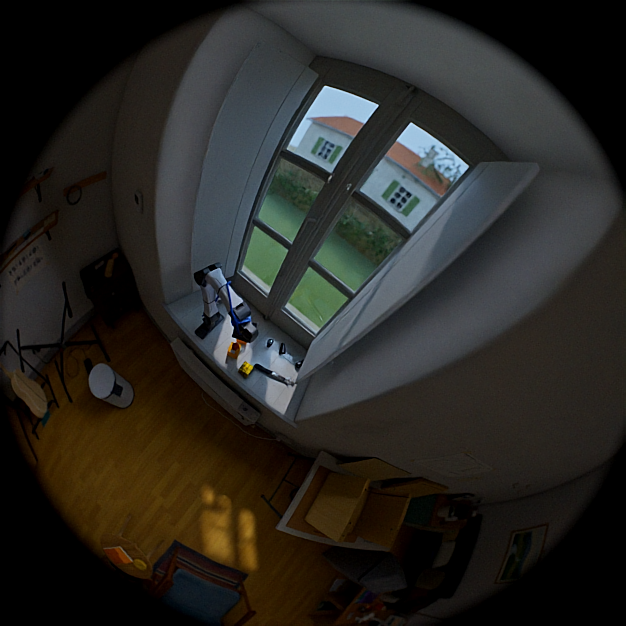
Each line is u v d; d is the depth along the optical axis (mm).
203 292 754
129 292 1110
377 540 507
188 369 1044
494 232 325
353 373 676
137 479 613
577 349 127
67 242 403
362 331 519
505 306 241
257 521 911
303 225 656
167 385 1240
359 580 400
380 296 537
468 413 353
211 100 244
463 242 280
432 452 542
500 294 262
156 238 548
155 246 575
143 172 354
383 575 390
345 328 668
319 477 874
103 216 648
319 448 1082
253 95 265
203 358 1031
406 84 221
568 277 113
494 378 271
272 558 674
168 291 827
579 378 130
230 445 1257
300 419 855
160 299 891
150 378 1172
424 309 496
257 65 160
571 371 146
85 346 824
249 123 361
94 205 503
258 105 311
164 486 728
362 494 607
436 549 766
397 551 974
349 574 493
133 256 833
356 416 575
